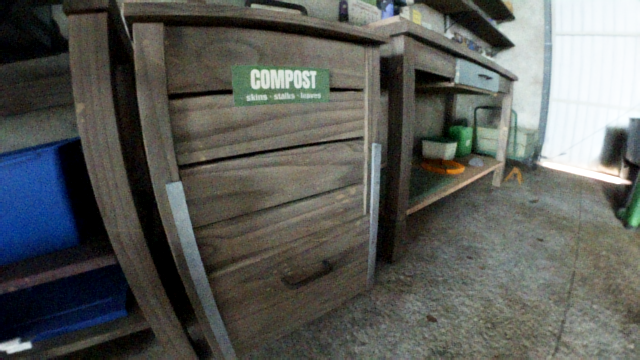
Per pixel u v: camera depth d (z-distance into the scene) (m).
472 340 0.516
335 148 0.541
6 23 0.238
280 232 0.506
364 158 0.604
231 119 0.390
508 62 2.274
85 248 0.330
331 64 0.481
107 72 0.270
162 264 0.598
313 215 0.549
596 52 1.552
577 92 1.813
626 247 0.730
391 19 0.626
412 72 0.691
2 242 0.236
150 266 0.374
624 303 0.478
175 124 0.337
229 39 0.351
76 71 0.242
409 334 0.563
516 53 2.171
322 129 0.508
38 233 0.279
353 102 0.540
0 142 0.418
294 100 0.450
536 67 2.045
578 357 0.385
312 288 0.570
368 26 0.698
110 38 0.272
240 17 0.324
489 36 1.930
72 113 0.554
